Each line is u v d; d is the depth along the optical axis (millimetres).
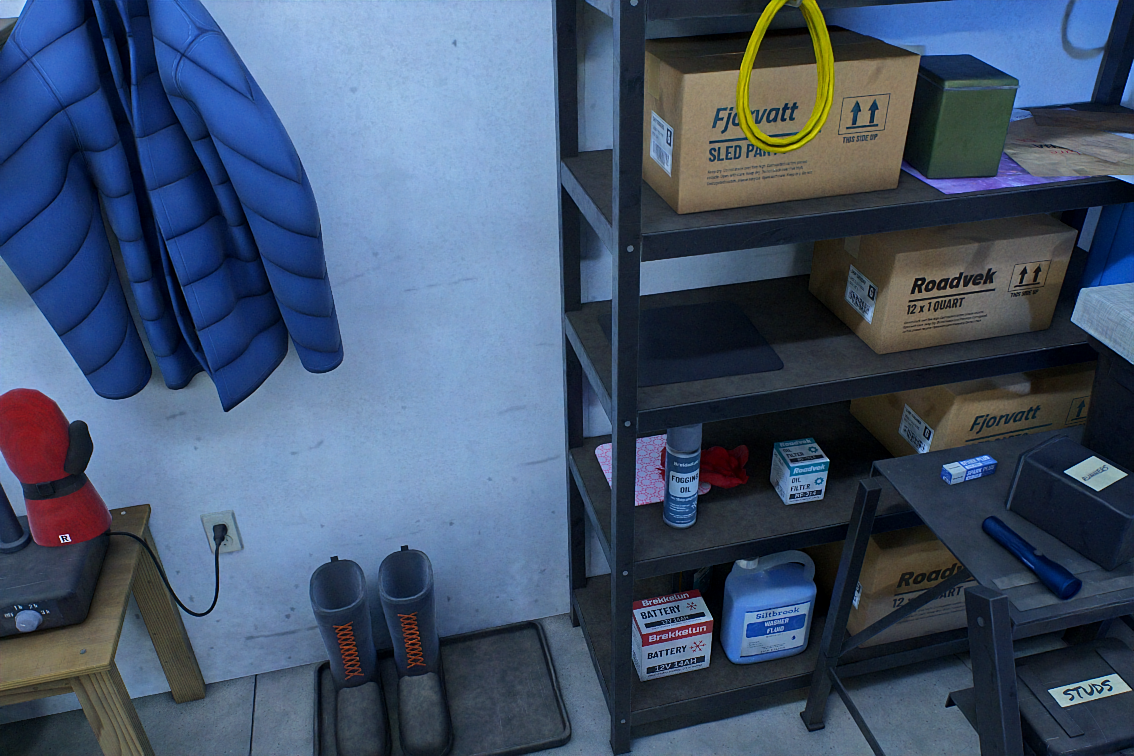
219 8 1405
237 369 1534
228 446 1810
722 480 1790
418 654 1961
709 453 1865
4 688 1454
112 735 1586
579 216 1680
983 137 1437
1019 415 1749
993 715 1307
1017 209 1444
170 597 1934
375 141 1568
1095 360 1771
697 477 1681
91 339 1458
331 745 1971
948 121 1421
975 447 1634
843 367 1577
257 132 1302
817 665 1892
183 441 1780
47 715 2060
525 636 2225
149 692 2098
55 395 1668
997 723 1301
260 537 1945
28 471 1517
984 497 1513
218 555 1832
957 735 1964
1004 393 1705
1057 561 1379
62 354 1631
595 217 1419
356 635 1895
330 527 1976
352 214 1625
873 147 1393
